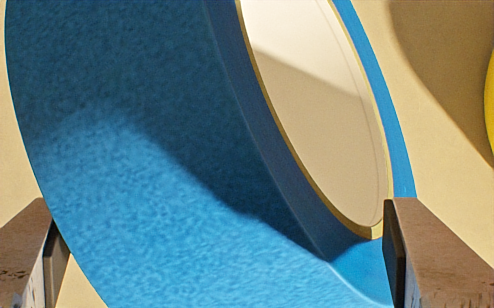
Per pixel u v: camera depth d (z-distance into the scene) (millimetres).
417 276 285
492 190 502
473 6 505
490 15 505
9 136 507
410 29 505
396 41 505
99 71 303
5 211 505
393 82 504
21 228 312
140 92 299
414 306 287
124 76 300
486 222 501
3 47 508
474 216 501
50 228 315
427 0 506
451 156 503
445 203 502
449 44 505
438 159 503
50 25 313
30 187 506
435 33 505
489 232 501
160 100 297
